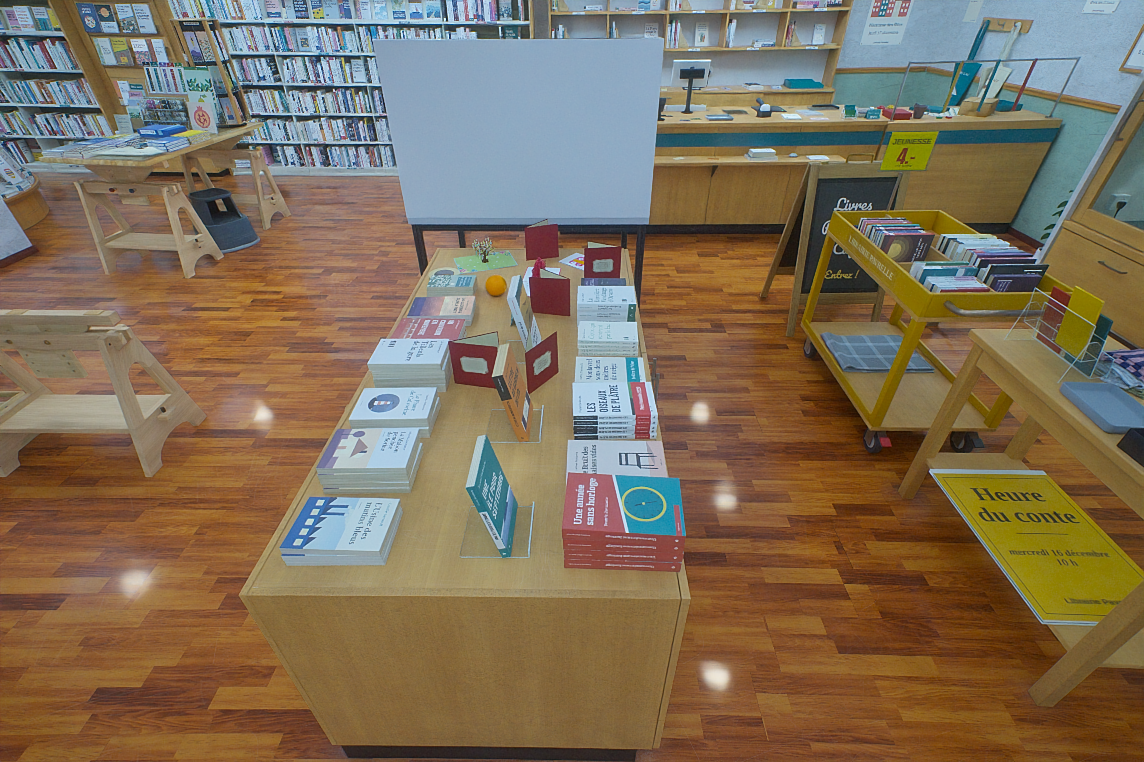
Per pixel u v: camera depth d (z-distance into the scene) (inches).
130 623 74.17
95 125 243.40
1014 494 78.80
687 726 63.15
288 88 234.58
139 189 155.30
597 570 43.79
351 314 144.37
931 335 133.64
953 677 67.69
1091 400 61.18
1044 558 70.08
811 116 173.56
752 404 111.88
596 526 41.39
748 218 185.85
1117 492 55.79
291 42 222.90
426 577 43.39
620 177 96.87
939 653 70.07
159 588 78.38
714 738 62.16
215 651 70.84
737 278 161.03
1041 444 101.73
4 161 193.26
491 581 43.04
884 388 90.81
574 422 55.22
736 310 144.90
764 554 82.13
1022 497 78.34
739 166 175.89
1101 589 66.58
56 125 243.81
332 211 212.36
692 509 89.27
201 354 128.68
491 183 97.81
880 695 65.93
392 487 50.40
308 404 112.82
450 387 64.26
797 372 121.16
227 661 69.77
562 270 91.22
